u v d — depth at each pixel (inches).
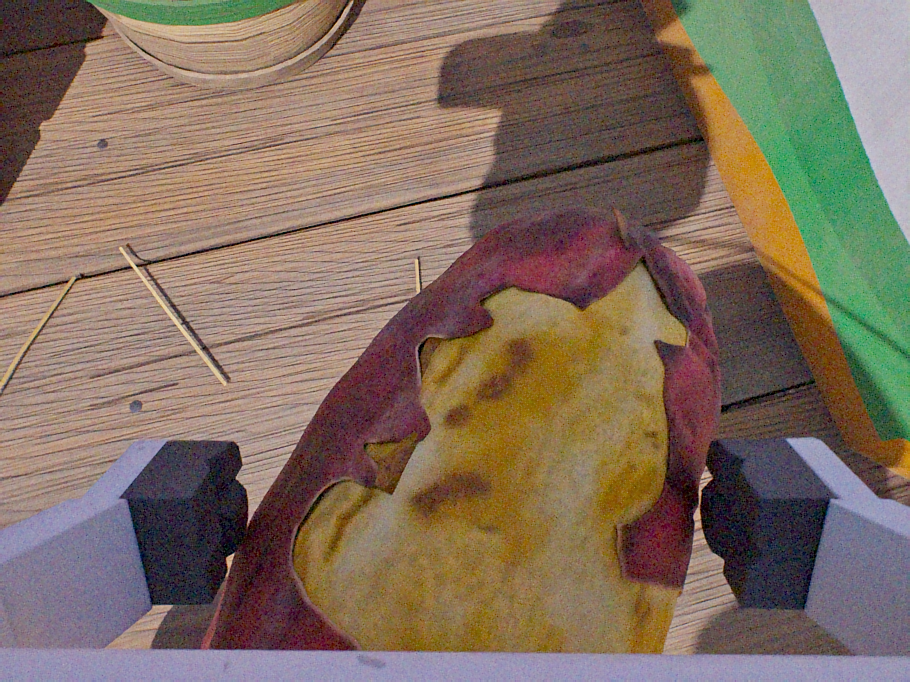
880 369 15.20
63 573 2.98
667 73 20.84
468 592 3.04
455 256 18.50
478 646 2.96
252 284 17.98
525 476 3.27
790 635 15.67
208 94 19.89
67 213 18.44
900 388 14.75
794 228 16.92
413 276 18.25
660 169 19.69
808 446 3.53
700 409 3.81
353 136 19.62
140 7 15.43
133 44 19.13
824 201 15.59
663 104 20.45
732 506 3.56
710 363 4.02
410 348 4.00
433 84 20.34
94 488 3.29
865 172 14.17
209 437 16.61
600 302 3.75
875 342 15.13
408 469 3.33
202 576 3.39
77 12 20.69
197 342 17.40
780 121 16.42
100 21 20.62
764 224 18.13
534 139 19.85
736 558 3.40
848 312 15.75
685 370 3.74
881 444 15.95
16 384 16.84
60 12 20.67
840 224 15.27
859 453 17.08
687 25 19.37
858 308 15.39
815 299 16.82
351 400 3.96
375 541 3.21
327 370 17.29
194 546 3.32
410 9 21.25
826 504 3.10
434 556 3.12
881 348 15.00
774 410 17.43
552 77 20.61
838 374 16.70
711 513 3.75
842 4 13.67
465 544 3.14
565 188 19.35
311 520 3.49
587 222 4.24
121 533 3.21
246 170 19.11
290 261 18.25
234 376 17.14
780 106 16.28
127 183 18.81
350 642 3.01
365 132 19.68
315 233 18.56
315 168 19.22
